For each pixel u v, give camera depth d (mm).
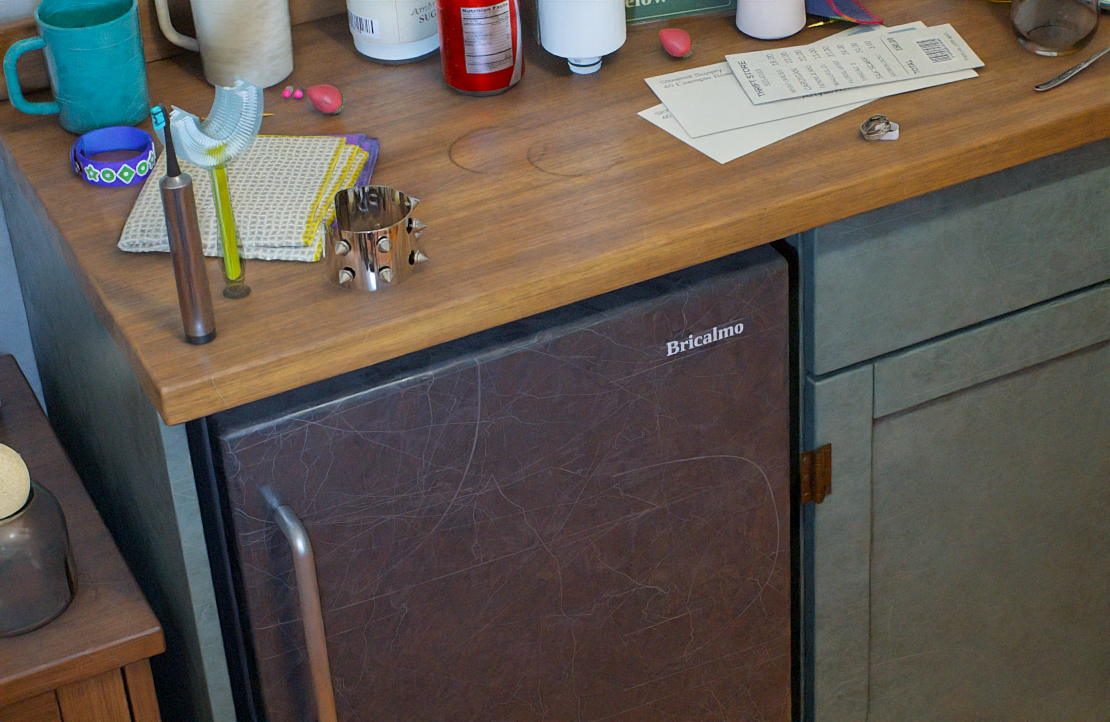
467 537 1832
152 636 1805
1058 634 2236
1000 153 1861
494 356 1760
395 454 1763
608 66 1982
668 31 1972
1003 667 2225
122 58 1898
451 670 1891
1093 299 2029
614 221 1780
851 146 1853
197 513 1731
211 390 1648
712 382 1864
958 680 2205
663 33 1972
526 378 1782
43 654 1786
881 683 2160
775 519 1967
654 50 2001
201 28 1956
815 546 2027
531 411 1799
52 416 2140
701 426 1882
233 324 1693
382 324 1685
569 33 1930
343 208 1749
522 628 1902
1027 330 2012
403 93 1962
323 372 1682
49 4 1921
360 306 1704
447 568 1838
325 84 1982
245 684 1878
